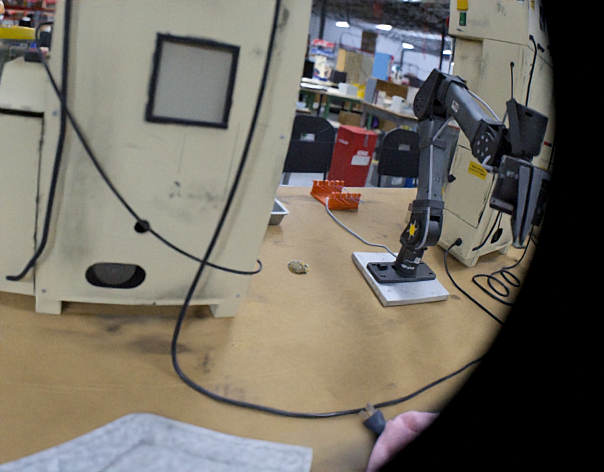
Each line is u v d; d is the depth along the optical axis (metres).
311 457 0.265
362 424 0.296
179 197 0.488
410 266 0.598
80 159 0.465
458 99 0.517
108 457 0.283
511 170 0.290
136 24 0.436
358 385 0.370
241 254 0.518
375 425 0.277
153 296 0.520
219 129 0.472
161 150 0.472
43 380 0.390
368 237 0.845
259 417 0.344
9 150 0.459
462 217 0.667
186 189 0.486
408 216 0.938
